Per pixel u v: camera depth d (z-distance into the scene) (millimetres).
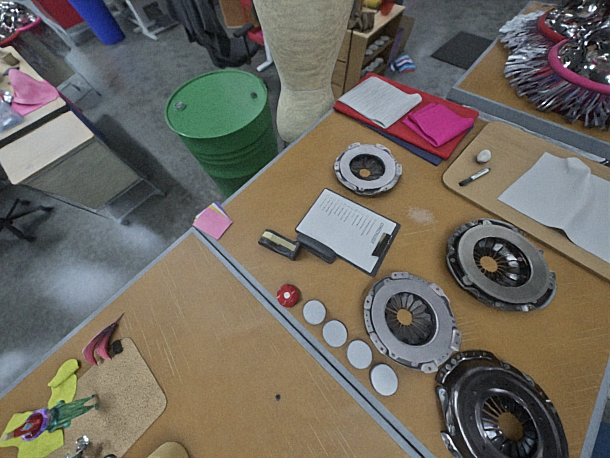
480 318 530
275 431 465
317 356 520
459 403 438
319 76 800
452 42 2599
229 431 471
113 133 2326
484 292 519
